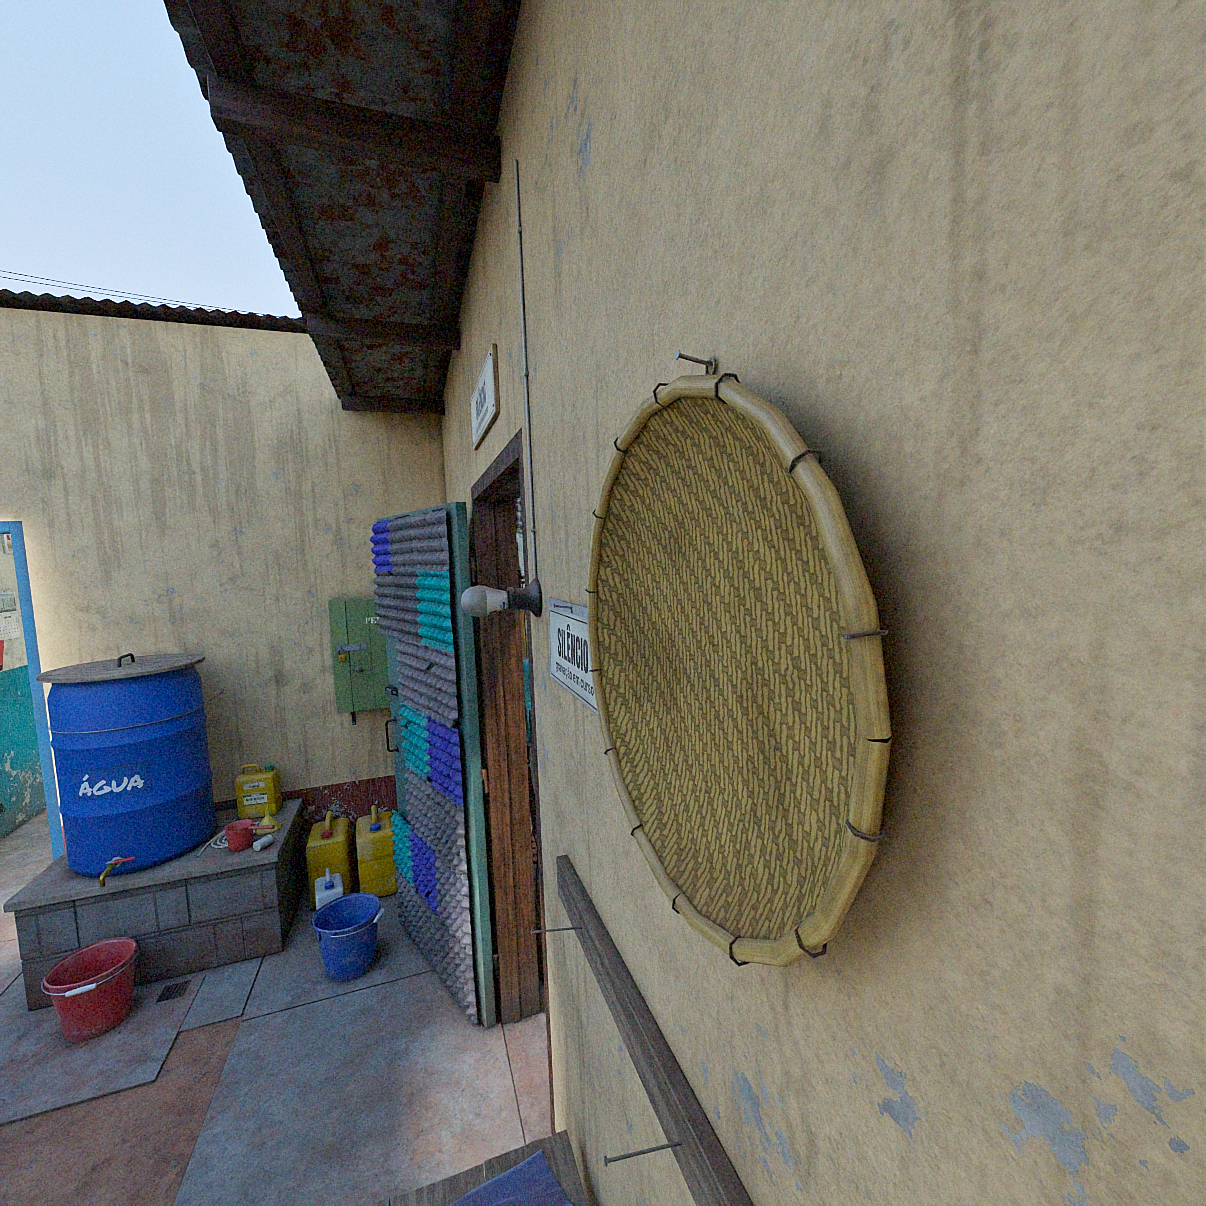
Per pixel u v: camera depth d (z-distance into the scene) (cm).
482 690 212.4
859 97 28.0
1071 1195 21.8
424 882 246.0
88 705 237.1
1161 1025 18.7
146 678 248.6
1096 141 18.9
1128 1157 19.9
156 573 291.3
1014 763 22.8
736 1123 46.7
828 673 30.8
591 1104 93.2
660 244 49.6
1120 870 19.5
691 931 52.6
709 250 42.1
